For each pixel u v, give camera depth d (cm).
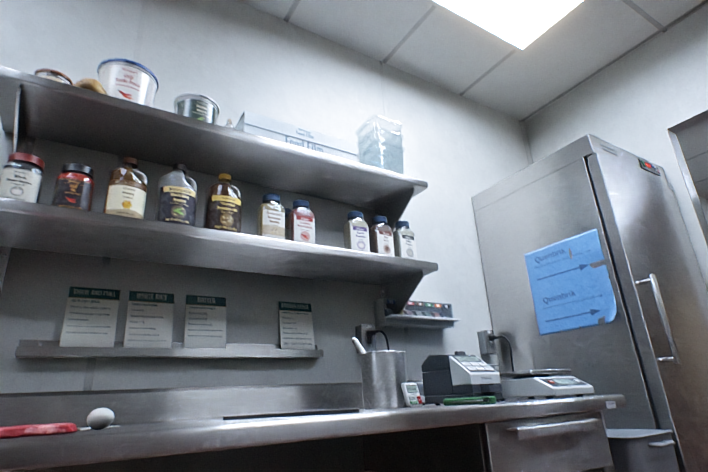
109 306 139.4
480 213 248.7
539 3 221.2
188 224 137.6
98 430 86.0
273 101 202.7
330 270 173.0
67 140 146.8
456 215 245.3
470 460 112.6
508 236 229.7
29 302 129.7
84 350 128.8
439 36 239.1
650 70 248.7
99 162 153.1
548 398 135.7
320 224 194.3
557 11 226.5
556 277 203.0
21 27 153.9
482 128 287.6
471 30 236.4
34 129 140.3
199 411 141.6
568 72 272.0
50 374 126.9
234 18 206.4
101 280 141.5
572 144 205.7
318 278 182.9
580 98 283.5
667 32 243.8
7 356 123.1
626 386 171.1
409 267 175.2
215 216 143.6
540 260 211.4
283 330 166.8
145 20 180.7
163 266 153.2
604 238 186.6
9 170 117.6
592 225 191.9
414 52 249.1
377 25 229.8
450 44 245.0
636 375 168.6
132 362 138.8
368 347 180.6
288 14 220.0
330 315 182.1
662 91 241.6
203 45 192.2
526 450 115.2
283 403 156.8
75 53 161.1
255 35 209.9
